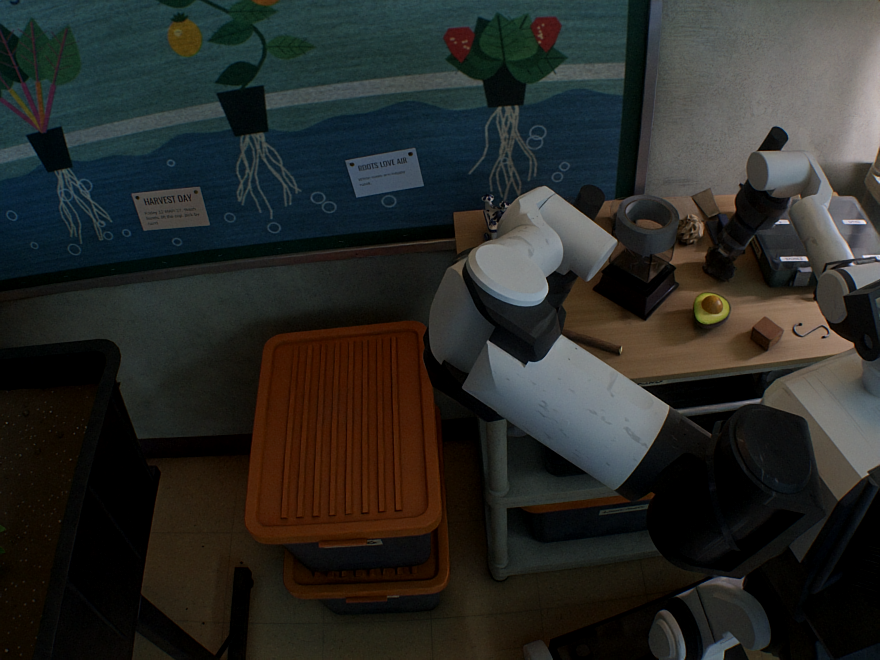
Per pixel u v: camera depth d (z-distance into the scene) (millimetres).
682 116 1414
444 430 2212
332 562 1567
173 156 1407
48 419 1159
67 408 1175
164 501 2144
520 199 805
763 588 844
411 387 1596
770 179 1014
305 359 1676
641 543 1834
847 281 864
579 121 1406
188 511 2115
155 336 1837
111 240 1561
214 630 1833
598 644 1545
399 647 1784
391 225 1589
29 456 1103
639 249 1160
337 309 1799
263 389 1608
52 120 1301
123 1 1131
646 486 577
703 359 1197
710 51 1295
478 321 617
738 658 1502
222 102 1324
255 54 1253
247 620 1824
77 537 959
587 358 599
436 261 1696
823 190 993
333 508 1390
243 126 1371
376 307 1801
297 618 1857
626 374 1190
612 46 1277
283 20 1205
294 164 1451
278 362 1676
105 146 1368
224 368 1948
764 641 814
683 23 1249
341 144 1422
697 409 1198
